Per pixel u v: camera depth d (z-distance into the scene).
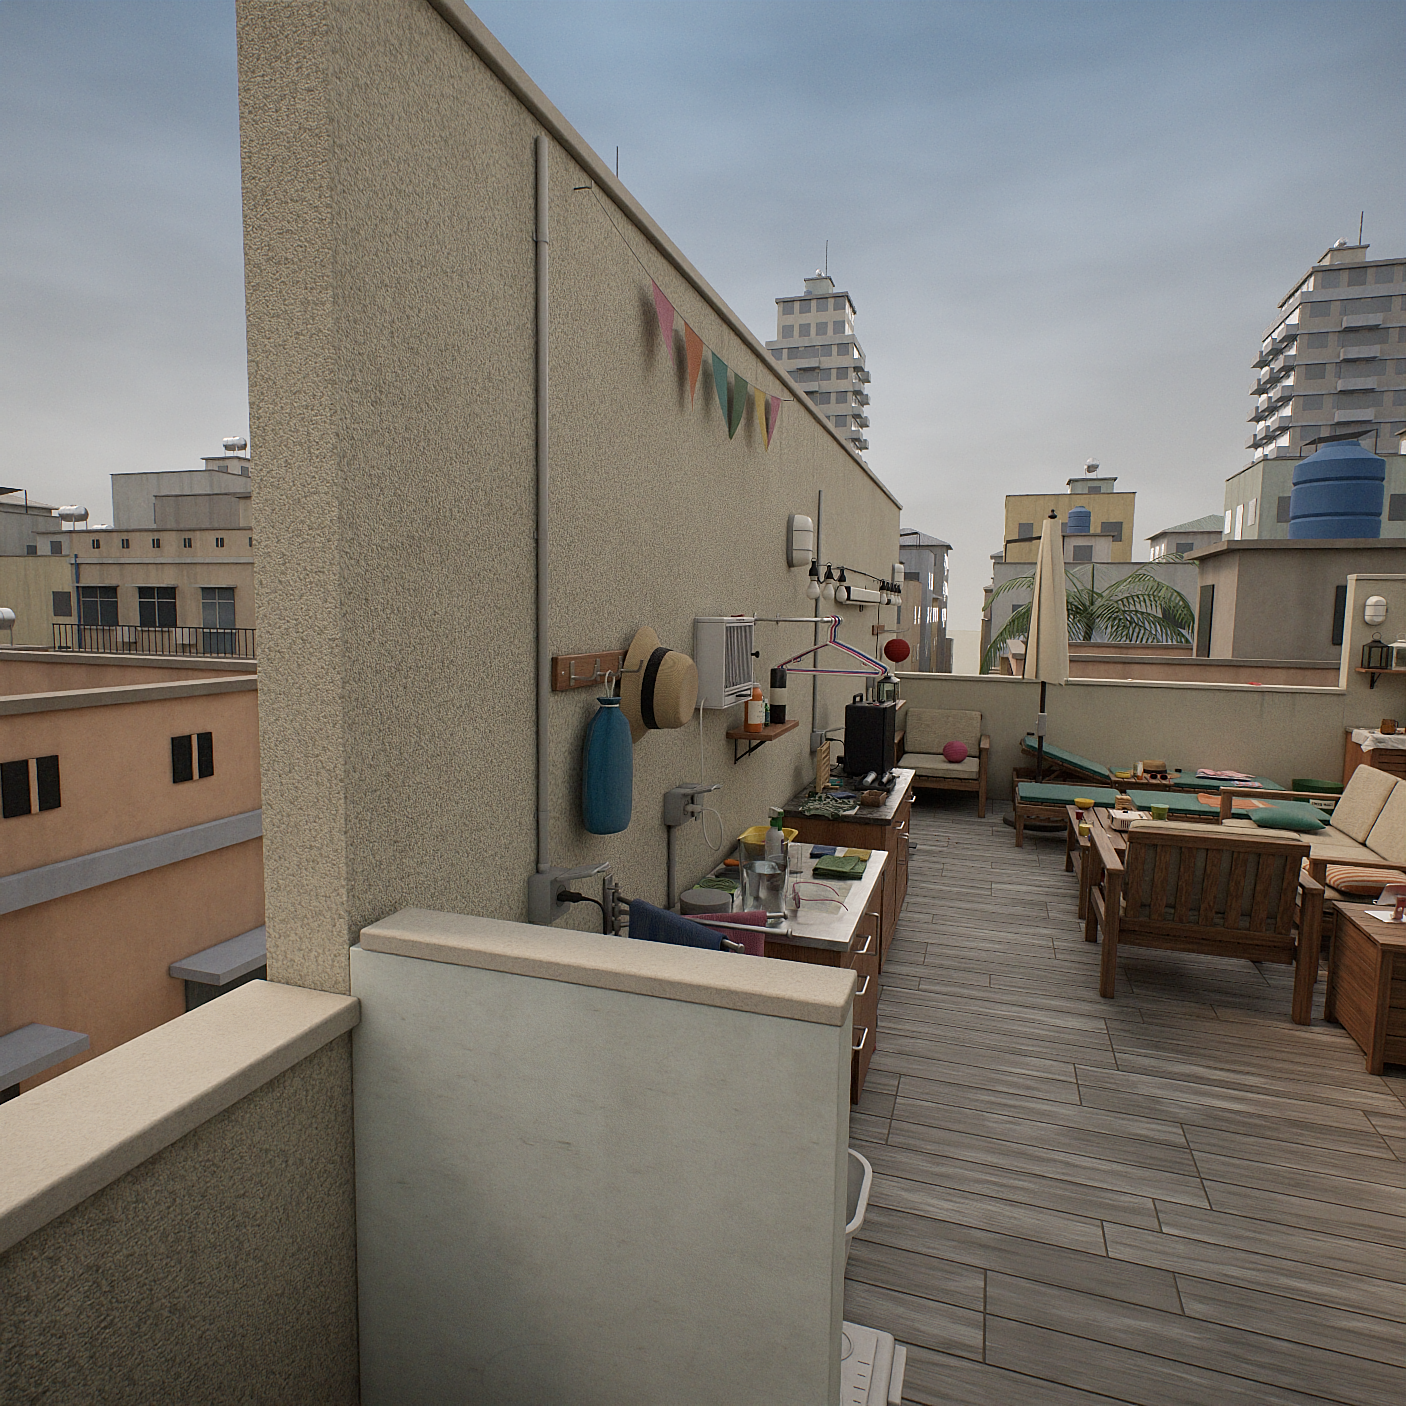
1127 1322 2.090
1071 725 7.686
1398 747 6.493
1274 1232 2.404
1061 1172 2.649
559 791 1.863
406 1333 1.290
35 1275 0.858
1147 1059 3.330
